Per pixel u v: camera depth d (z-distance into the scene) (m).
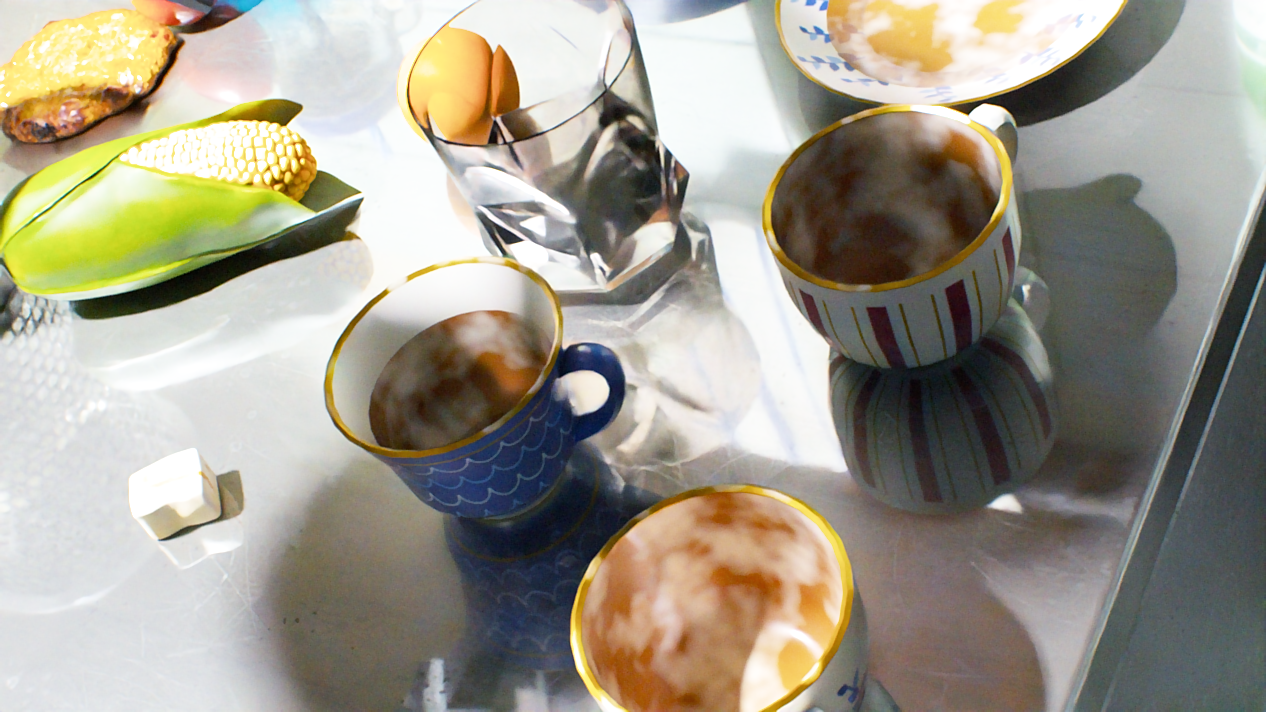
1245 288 0.654
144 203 0.757
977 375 0.641
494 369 0.680
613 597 0.568
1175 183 0.669
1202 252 0.646
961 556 0.597
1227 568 0.697
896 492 0.620
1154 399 0.613
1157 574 0.616
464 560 0.656
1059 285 0.655
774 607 0.590
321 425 0.718
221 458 0.723
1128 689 0.607
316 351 0.745
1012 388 0.633
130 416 0.753
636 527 0.564
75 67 0.904
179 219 0.760
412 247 0.767
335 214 0.795
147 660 0.669
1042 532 0.594
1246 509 0.709
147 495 0.695
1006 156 0.615
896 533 0.610
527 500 0.641
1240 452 0.687
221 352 0.761
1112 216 0.668
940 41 0.743
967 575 0.592
